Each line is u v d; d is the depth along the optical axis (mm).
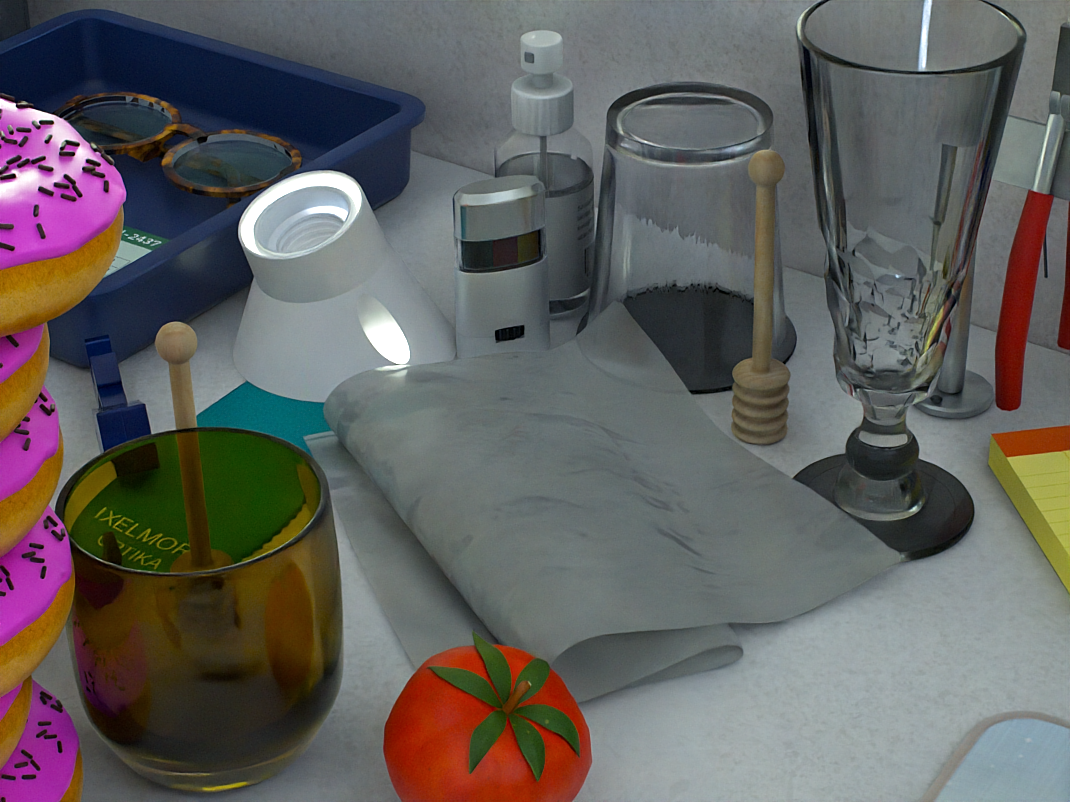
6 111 581
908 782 671
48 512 624
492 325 867
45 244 532
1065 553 747
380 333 862
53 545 607
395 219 984
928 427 835
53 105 1077
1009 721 689
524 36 865
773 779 673
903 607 743
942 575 758
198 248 884
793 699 704
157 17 1110
